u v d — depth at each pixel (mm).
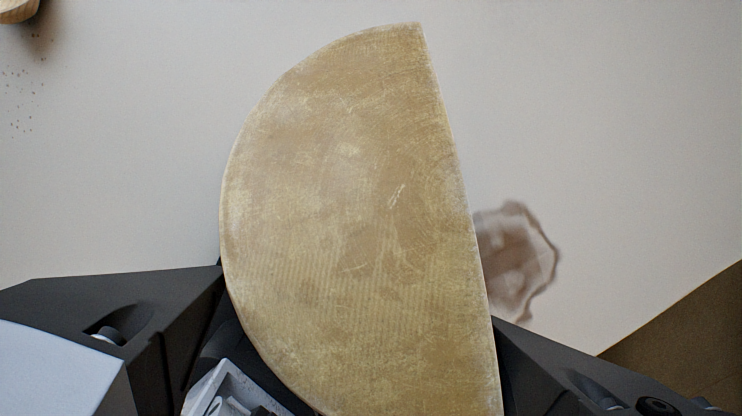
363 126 118
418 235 105
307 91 123
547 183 290
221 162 281
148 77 272
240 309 97
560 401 70
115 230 284
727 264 306
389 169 112
